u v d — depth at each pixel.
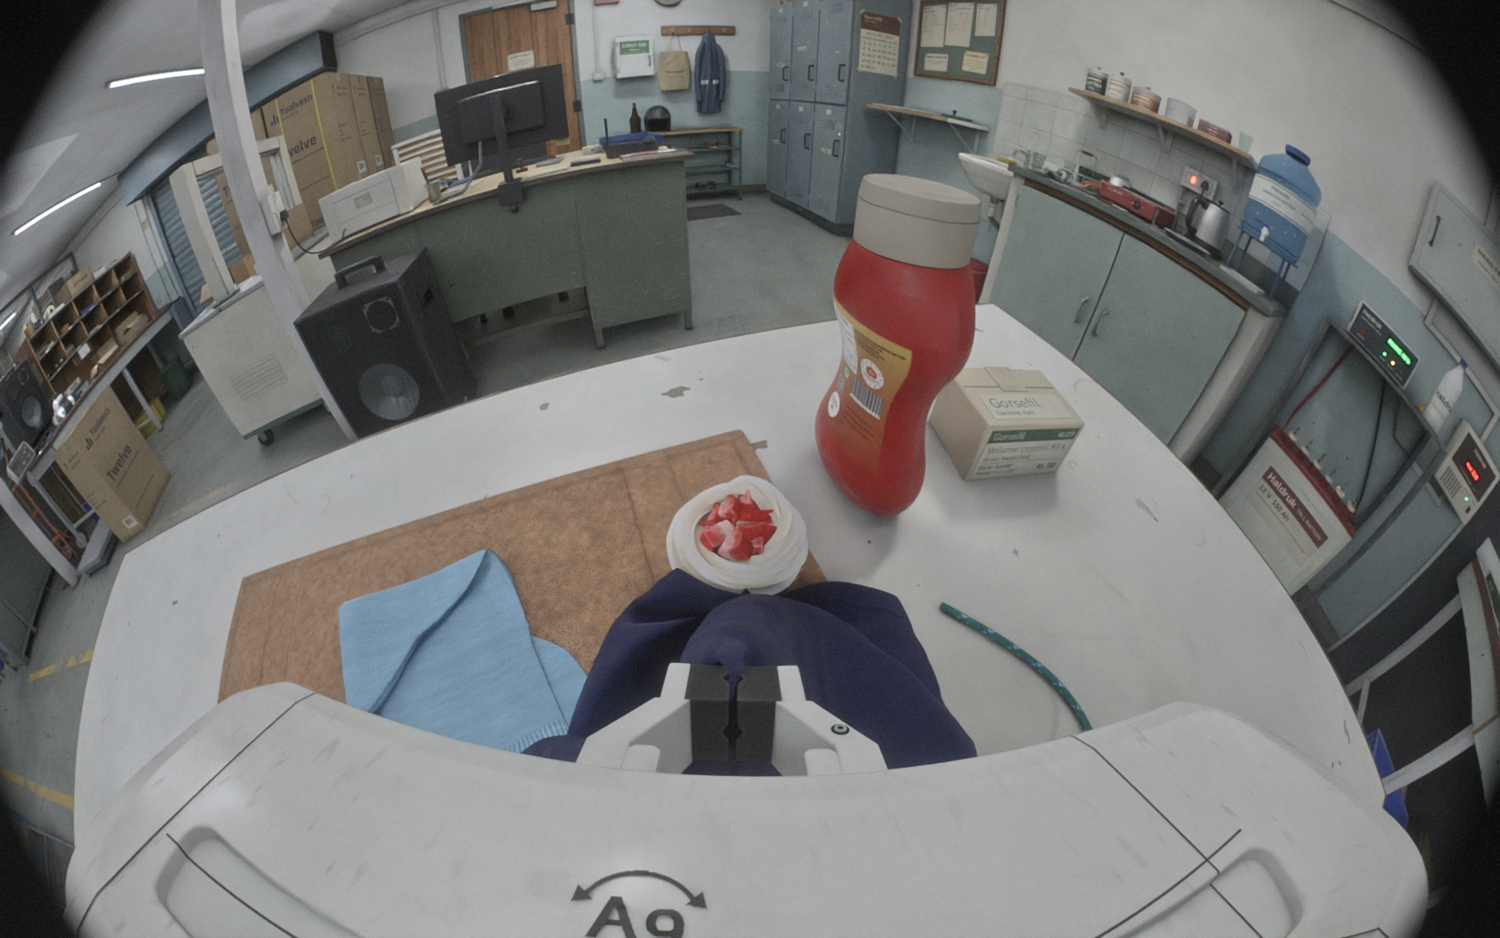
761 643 0.126
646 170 1.345
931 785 0.052
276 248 0.823
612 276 1.596
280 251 0.848
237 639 0.178
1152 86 0.874
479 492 0.279
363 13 1.242
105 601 0.675
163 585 0.188
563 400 0.345
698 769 0.102
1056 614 0.221
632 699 0.186
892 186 0.149
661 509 0.269
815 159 2.711
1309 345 0.730
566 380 0.364
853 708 0.178
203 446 1.478
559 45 2.278
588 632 0.215
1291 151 0.422
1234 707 0.159
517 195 1.203
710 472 0.290
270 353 1.174
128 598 0.164
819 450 0.275
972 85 1.717
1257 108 0.511
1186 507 0.274
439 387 1.229
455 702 0.175
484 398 0.350
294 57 1.121
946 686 0.198
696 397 0.346
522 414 0.334
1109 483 0.291
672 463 0.295
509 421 0.328
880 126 2.341
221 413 1.698
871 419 0.225
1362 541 0.595
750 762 0.113
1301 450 0.773
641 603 0.216
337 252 1.035
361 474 0.289
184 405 1.865
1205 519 0.265
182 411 1.804
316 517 0.258
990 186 1.651
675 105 3.012
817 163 2.709
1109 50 0.937
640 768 0.065
